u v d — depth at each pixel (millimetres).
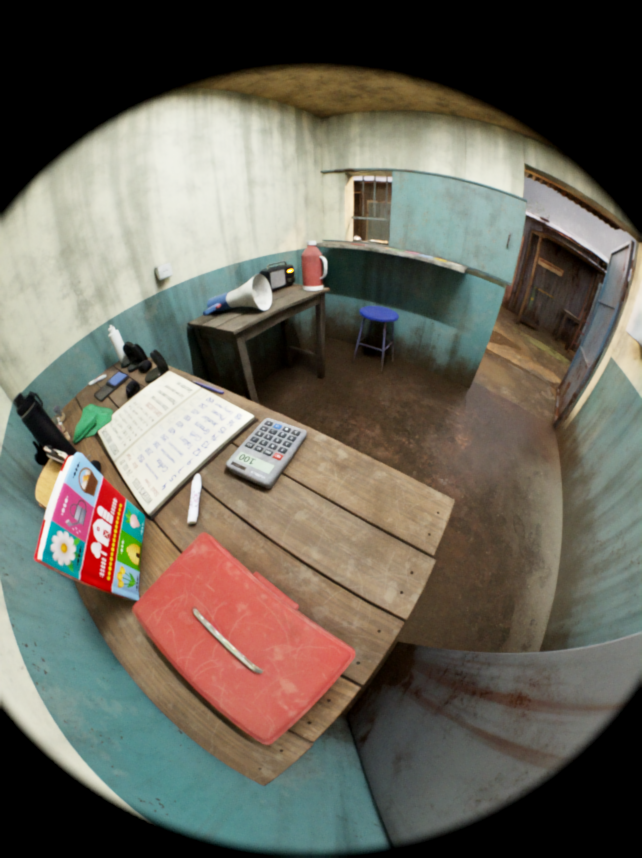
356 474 446
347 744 376
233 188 735
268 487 425
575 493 1000
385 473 445
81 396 700
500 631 763
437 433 1517
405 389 1796
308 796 120
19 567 173
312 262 1126
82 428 540
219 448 483
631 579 281
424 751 188
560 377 2185
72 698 85
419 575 330
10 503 238
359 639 280
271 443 471
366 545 366
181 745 147
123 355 801
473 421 1587
